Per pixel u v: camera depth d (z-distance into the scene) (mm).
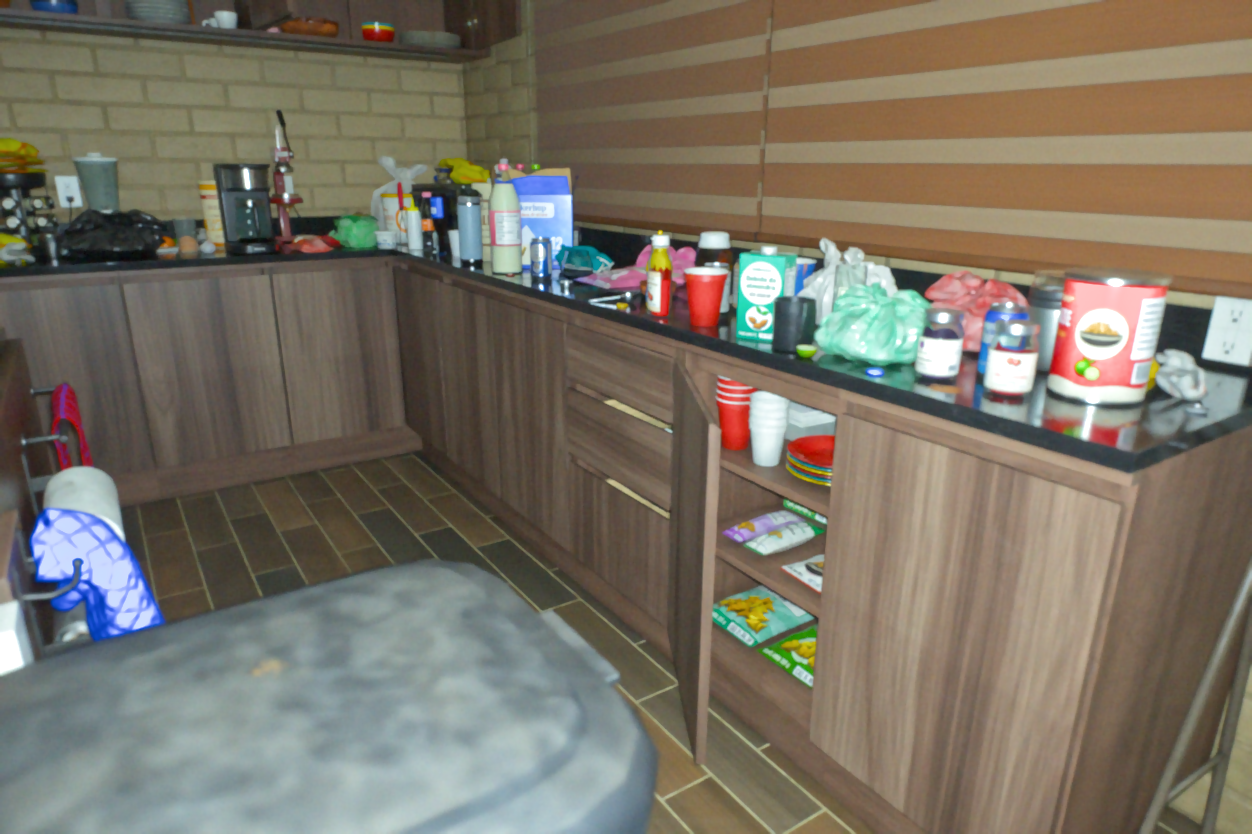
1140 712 1250
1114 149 1469
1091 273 1185
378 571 916
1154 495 1054
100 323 2768
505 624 811
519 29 3084
